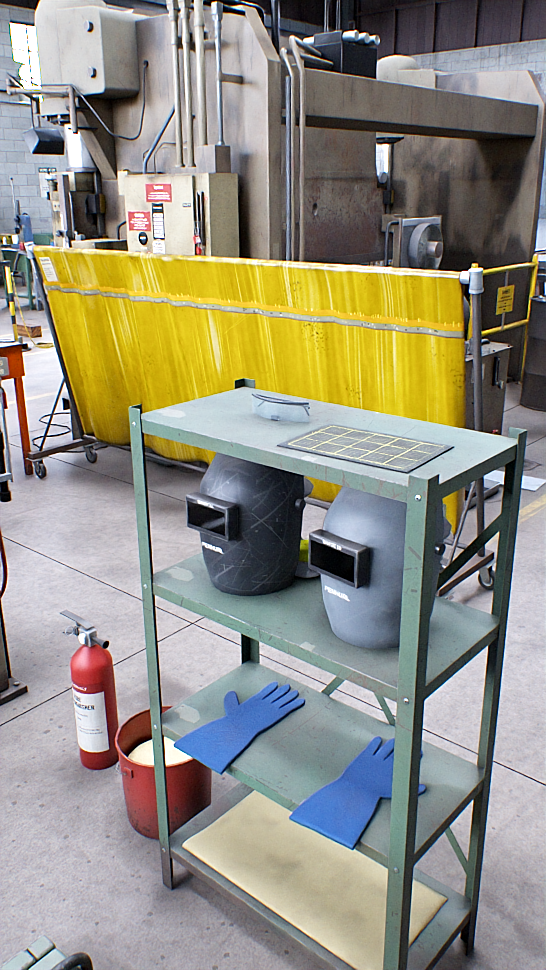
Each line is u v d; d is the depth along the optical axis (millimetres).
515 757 2637
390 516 1478
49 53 5050
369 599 1505
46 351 9364
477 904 1932
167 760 2372
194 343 4269
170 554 4126
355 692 2984
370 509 1489
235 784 2528
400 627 1539
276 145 4551
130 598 3685
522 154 7099
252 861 2051
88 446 5479
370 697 2954
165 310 4320
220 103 4368
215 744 1881
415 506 1304
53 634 3392
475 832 1877
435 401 3439
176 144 4681
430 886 1979
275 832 2145
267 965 1938
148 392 4703
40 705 2925
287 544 1742
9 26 15109
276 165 4586
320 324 3650
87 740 2559
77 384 5207
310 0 21091
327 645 1577
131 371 4784
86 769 2600
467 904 1928
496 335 7707
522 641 3308
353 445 1503
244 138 4592
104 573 3928
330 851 2081
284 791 1745
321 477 1422
